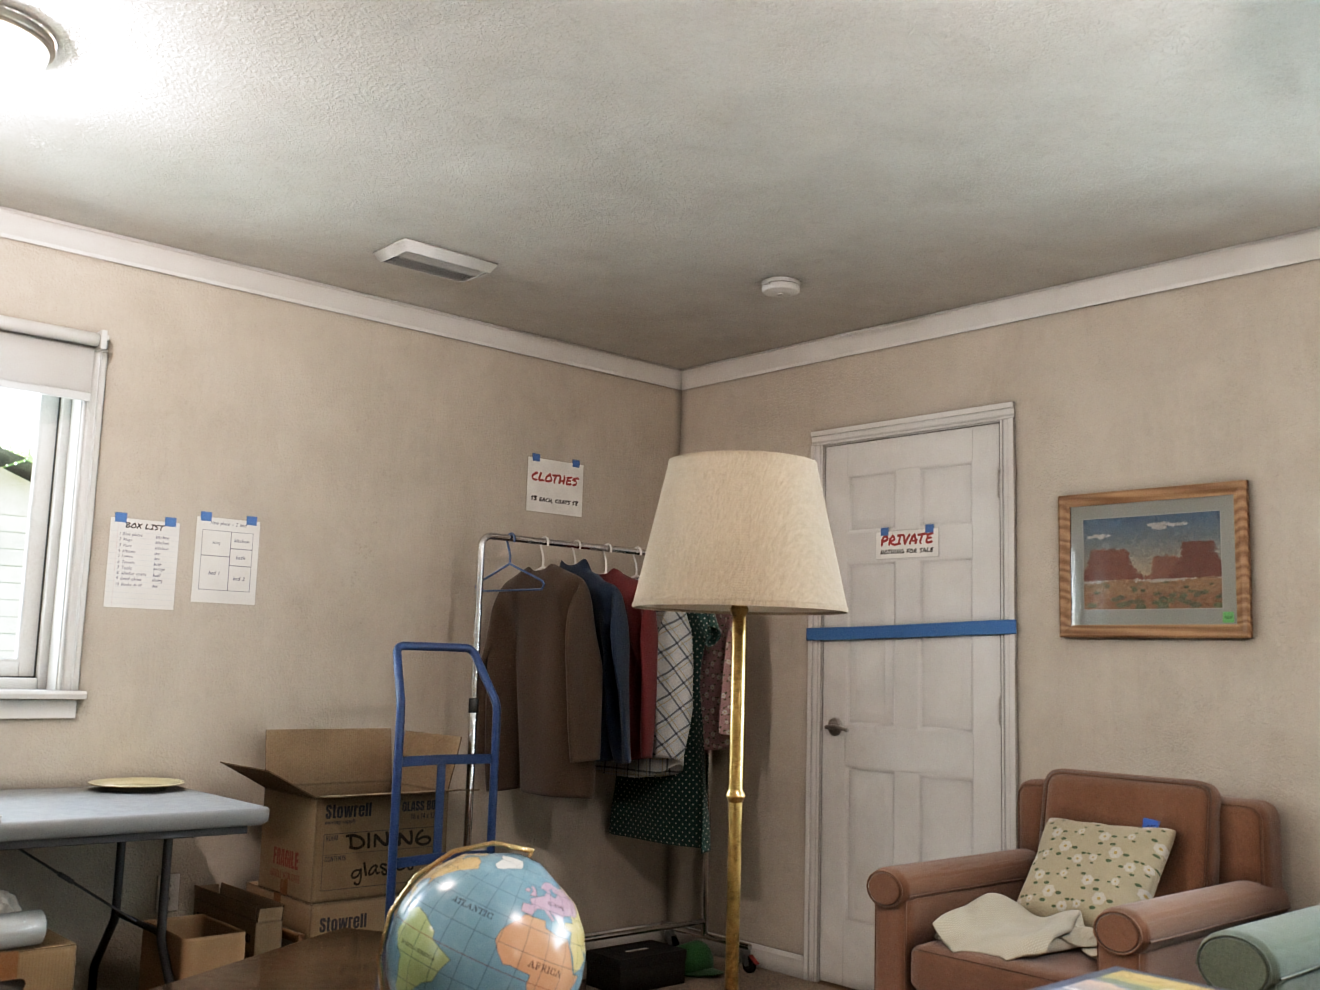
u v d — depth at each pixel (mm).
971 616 4395
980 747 4303
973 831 4288
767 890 4941
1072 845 3592
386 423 4622
